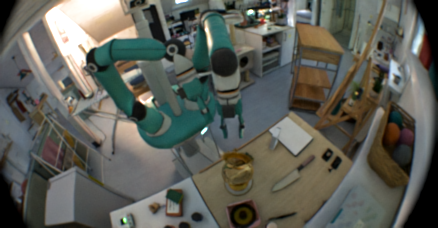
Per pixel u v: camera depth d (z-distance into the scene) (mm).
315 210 483
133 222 556
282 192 600
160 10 2700
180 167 1430
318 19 3224
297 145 758
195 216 554
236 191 644
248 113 2034
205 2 5484
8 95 1408
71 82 2141
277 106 2031
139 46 355
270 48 2343
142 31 500
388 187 168
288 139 800
